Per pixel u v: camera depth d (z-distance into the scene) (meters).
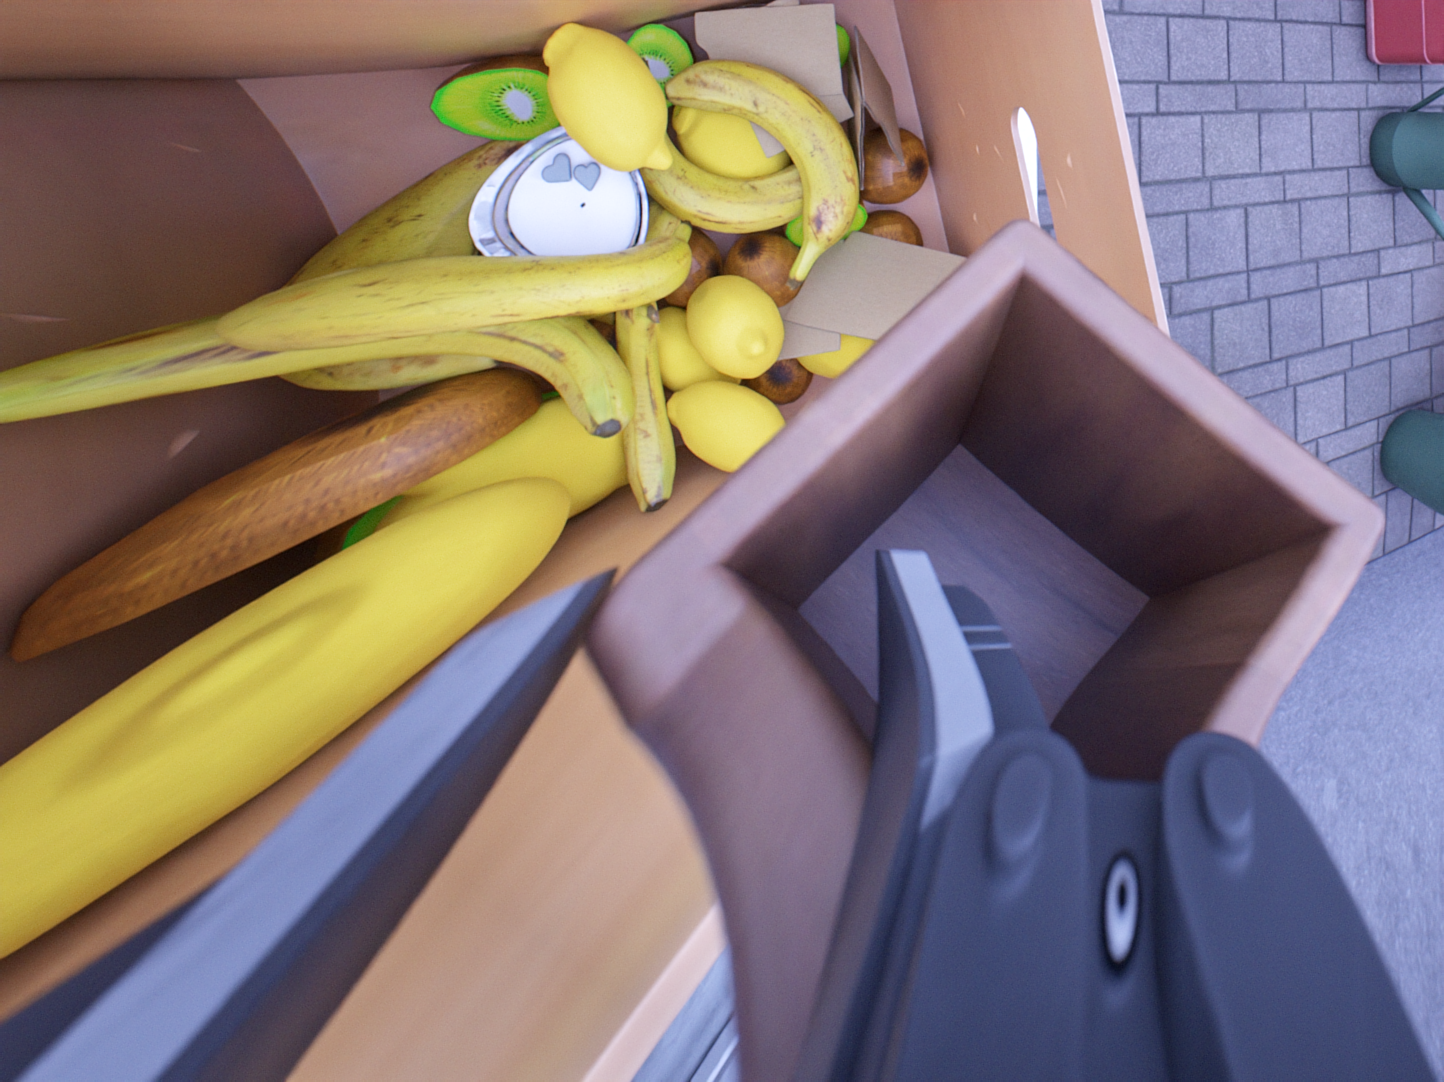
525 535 0.328
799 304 0.483
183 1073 0.060
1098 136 0.319
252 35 0.279
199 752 0.298
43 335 0.338
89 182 0.354
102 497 0.345
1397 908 1.955
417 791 0.066
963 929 0.054
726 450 0.391
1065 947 0.054
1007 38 0.387
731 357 0.399
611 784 0.252
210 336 0.316
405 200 0.389
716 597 0.075
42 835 0.294
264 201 0.384
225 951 0.064
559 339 0.353
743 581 0.083
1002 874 0.055
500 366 0.420
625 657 0.073
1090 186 0.337
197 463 0.360
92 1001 0.068
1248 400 1.779
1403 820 2.002
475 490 0.334
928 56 0.522
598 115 0.324
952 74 0.482
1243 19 1.836
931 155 0.573
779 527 0.090
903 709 0.071
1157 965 0.058
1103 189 0.326
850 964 0.064
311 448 0.341
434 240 0.384
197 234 0.366
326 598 0.305
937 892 0.055
